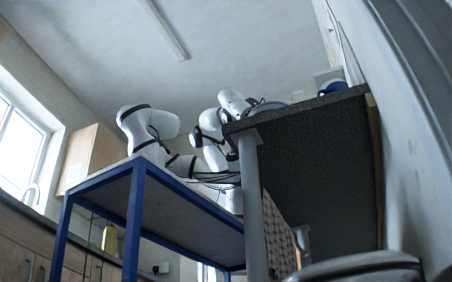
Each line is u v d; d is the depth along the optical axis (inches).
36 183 97.77
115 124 130.79
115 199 47.14
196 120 130.53
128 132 52.59
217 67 110.95
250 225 33.99
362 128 40.76
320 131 41.00
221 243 60.28
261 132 40.86
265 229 36.88
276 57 108.18
